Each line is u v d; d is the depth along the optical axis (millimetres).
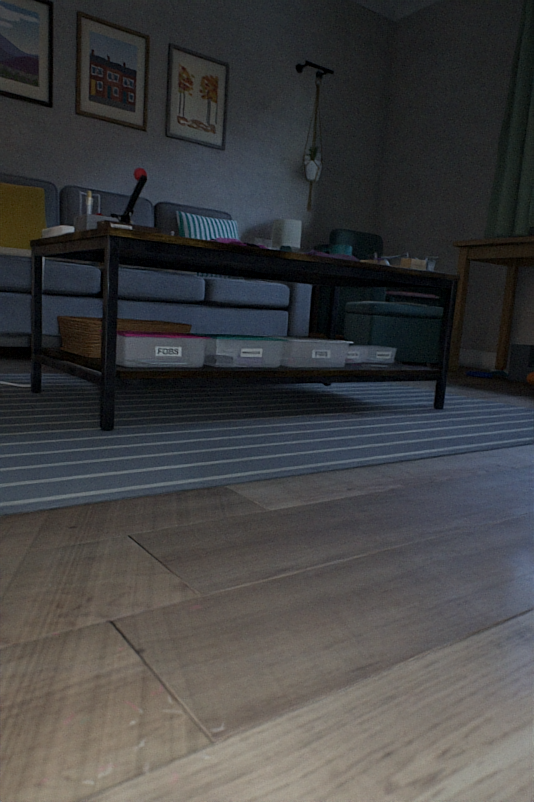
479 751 433
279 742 427
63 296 2671
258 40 3999
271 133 4167
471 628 604
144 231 1344
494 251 3371
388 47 4648
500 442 1549
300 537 815
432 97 4376
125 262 1924
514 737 450
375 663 531
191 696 470
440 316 3301
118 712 448
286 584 672
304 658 532
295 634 570
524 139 3724
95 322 1601
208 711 454
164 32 3629
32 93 3258
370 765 412
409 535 850
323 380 1728
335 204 4589
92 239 1387
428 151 4418
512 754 432
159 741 421
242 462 1174
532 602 670
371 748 428
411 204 4558
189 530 813
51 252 1633
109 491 943
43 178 3364
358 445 1398
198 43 3763
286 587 665
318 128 4388
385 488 1076
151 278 2853
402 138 4609
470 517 947
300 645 552
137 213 3386
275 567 715
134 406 1716
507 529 904
